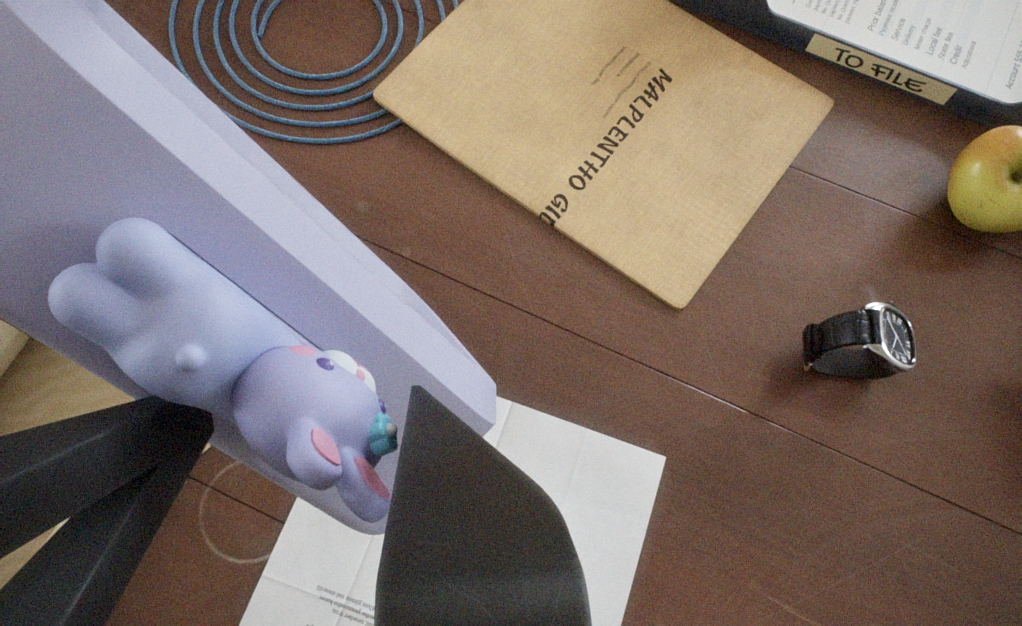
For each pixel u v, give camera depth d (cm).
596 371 51.7
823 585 47.4
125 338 11.9
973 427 51.2
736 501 49.0
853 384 52.0
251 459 15.3
